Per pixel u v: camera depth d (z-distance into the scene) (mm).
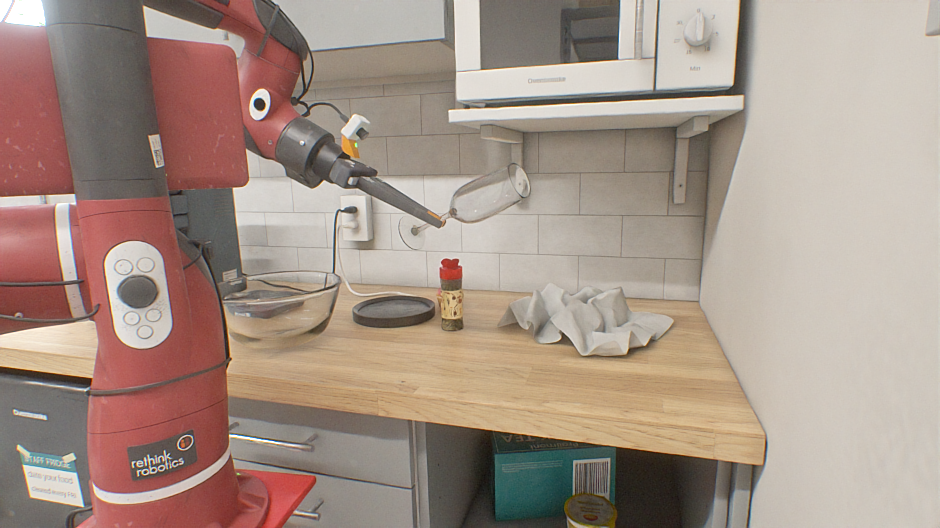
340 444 840
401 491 824
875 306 366
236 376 822
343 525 872
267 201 1462
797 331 525
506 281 1308
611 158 1178
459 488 1002
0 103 477
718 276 968
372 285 1411
